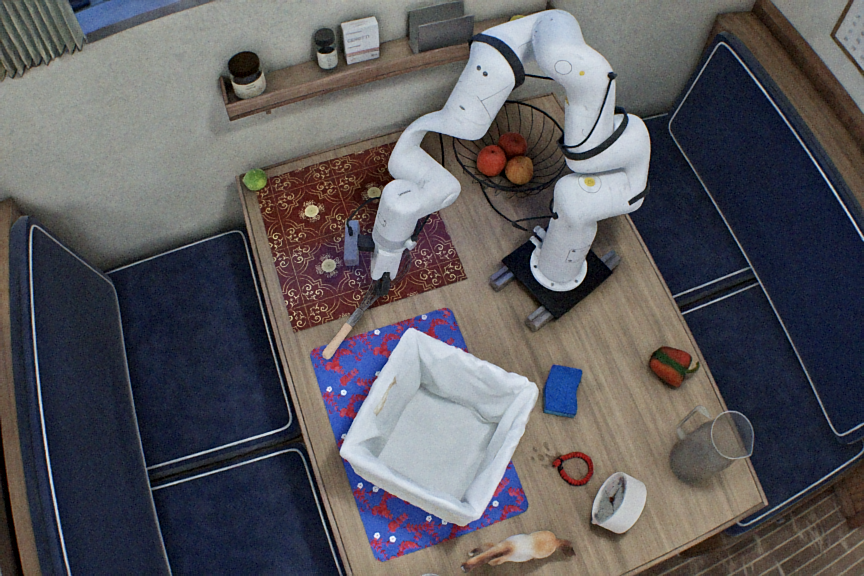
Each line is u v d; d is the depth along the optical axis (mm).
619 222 1519
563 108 1676
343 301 1429
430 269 1462
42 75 1144
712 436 1286
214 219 1791
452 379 1218
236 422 1560
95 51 1155
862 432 1402
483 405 1258
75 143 1344
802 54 1544
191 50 1257
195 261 1758
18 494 1077
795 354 1619
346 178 1573
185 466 1527
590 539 1201
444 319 1411
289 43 1341
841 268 1399
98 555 1130
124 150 1430
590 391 1337
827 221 1414
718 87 1672
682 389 1334
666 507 1223
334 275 1457
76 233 1611
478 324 1407
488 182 1569
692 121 1818
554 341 1388
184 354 1647
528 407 1111
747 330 1655
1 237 1336
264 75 1387
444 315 1415
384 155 1603
